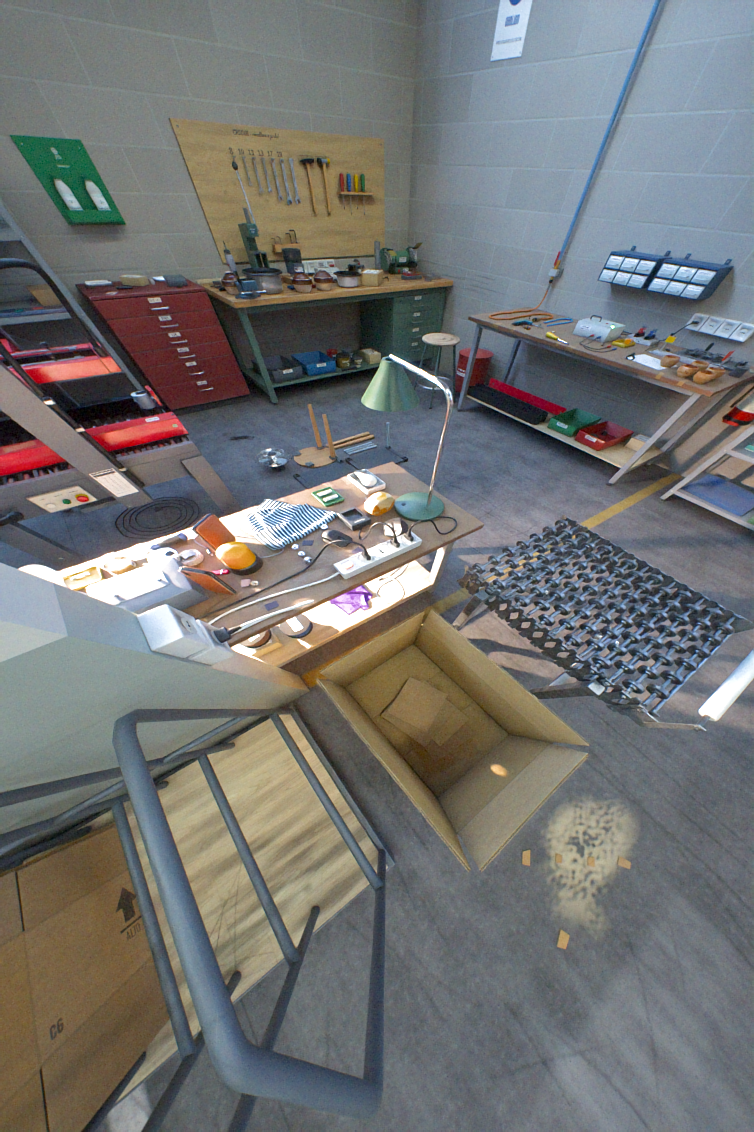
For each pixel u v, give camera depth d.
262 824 1.019
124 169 1.886
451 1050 0.805
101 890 0.846
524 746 1.040
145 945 0.833
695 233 1.706
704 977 0.894
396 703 1.298
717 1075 0.795
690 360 1.799
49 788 0.521
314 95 2.030
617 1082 0.784
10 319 1.828
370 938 0.918
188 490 2.143
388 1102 0.757
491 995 0.861
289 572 0.895
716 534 2.047
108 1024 0.689
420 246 2.889
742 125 1.428
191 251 2.292
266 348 3.052
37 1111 0.557
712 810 1.135
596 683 0.813
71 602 0.373
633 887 1.003
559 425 2.430
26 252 1.938
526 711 0.929
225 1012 0.290
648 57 1.497
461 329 3.092
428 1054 0.800
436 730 1.243
